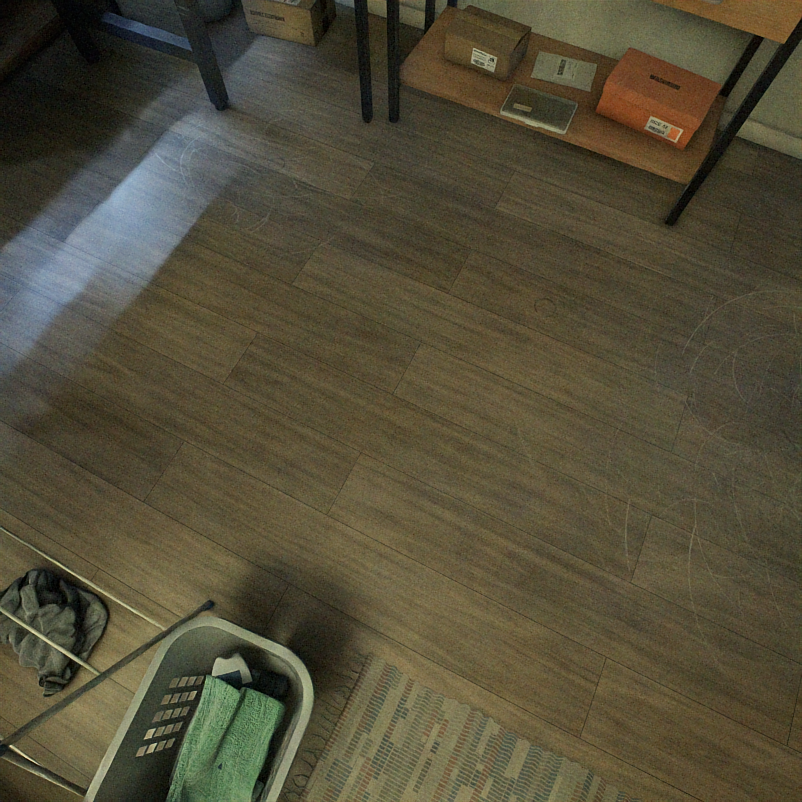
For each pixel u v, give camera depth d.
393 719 1.191
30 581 1.252
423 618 1.278
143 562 1.321
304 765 1.157
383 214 1.751
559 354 1.557
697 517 1.376
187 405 1.485
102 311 1.601
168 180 1.803
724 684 1.224
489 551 1.340
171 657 1.042
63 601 1.255
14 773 1.140
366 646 1.253
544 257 1.690
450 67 1.802
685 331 1.591
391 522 1.366
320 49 2.072
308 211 1.754
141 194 1.779
